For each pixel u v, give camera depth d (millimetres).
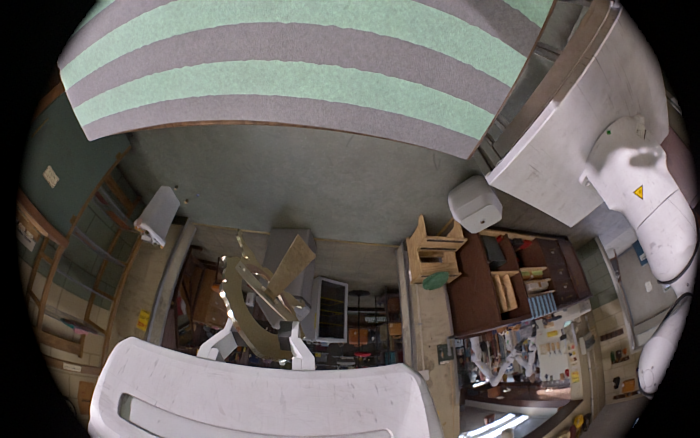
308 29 120
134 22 59
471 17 101
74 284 531
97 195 696
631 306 2318
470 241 1620
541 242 1696
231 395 67
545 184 254
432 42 127
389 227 1729
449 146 220
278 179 1271
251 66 141
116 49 69
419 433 60
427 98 174
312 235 1804
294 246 235
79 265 608
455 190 1256
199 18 89
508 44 112
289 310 208
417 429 63
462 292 1618
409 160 1152
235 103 170
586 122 149
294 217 1614
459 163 1148
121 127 151
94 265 770
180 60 116
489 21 100
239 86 156
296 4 100
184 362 72
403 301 1707
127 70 97
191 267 2391
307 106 183
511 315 1390
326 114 192
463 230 1739
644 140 88
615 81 84
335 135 1020
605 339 1382
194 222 1672
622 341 1063
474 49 125
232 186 1302
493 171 259
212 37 108
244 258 195
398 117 194
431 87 164
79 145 369
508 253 1575
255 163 1150
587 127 154
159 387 52
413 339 1410
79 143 365
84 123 111
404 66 149
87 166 458
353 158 1149
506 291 1307
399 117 194
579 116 146
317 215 1593
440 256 1764
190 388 61
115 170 959
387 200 1448
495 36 110
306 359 106
